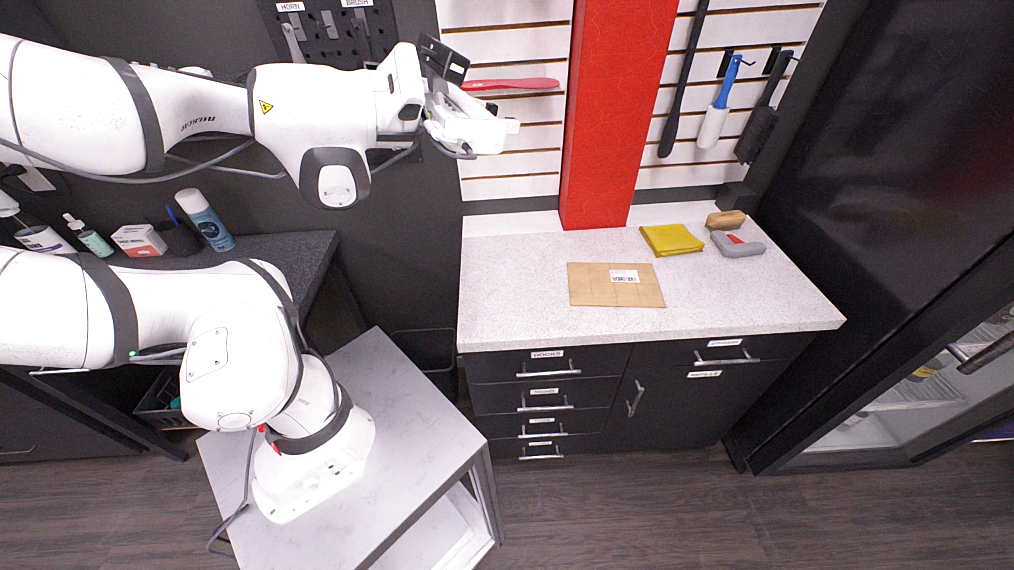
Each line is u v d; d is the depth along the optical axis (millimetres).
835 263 967
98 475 1587
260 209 1200
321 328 1641
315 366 541
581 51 817
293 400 468
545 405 1149
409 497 630
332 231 1240
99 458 1641
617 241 1106
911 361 808
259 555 581
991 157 651
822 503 1375
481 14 841
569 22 868
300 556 577
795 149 1072
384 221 1252
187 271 434
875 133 846
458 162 1092
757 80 975
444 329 1608
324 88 392
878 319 866
